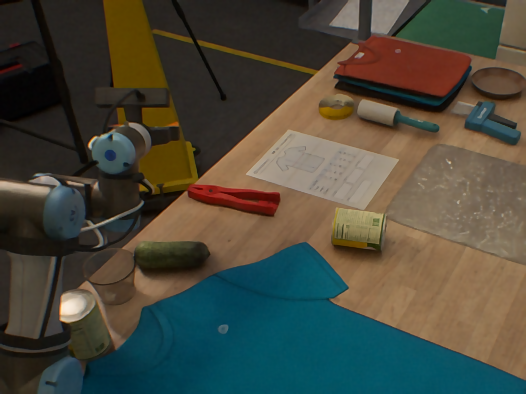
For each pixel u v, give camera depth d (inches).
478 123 64.33
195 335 46.00
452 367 43.96
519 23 73.89
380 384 42.96
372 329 46.44
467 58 71.29
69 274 100.30
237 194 56.84
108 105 44.88
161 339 45.89
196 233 54.06
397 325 46.84
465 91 70.61
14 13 169.09
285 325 46.64
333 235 51.16
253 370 43.80
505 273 50.60
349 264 51.37
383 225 50.49
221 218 55.44
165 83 99.84
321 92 70.54
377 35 80.01
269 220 55.23
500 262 51.48
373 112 64.95
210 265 51.33
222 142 126.11
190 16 167.47
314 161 61.32
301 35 159.41
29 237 33.42
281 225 54.76
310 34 159.80
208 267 51.17
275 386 42.87
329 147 62.98
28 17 167.31
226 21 165.26
